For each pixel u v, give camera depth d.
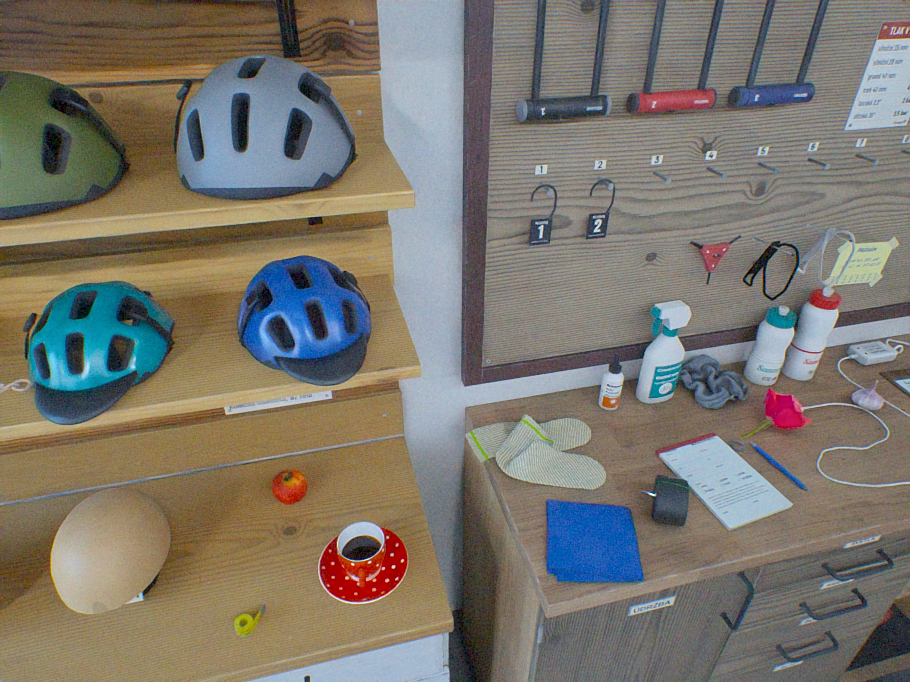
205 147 0.657
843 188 1.242
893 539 1.144
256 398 0.810
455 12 0.902
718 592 1.086
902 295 1.471
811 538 1.039
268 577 1.023
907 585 1.418
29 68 0.795
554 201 1.065
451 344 1.241
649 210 1.153
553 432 1.261
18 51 0.782
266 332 0.826
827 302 1.306
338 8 0.845
